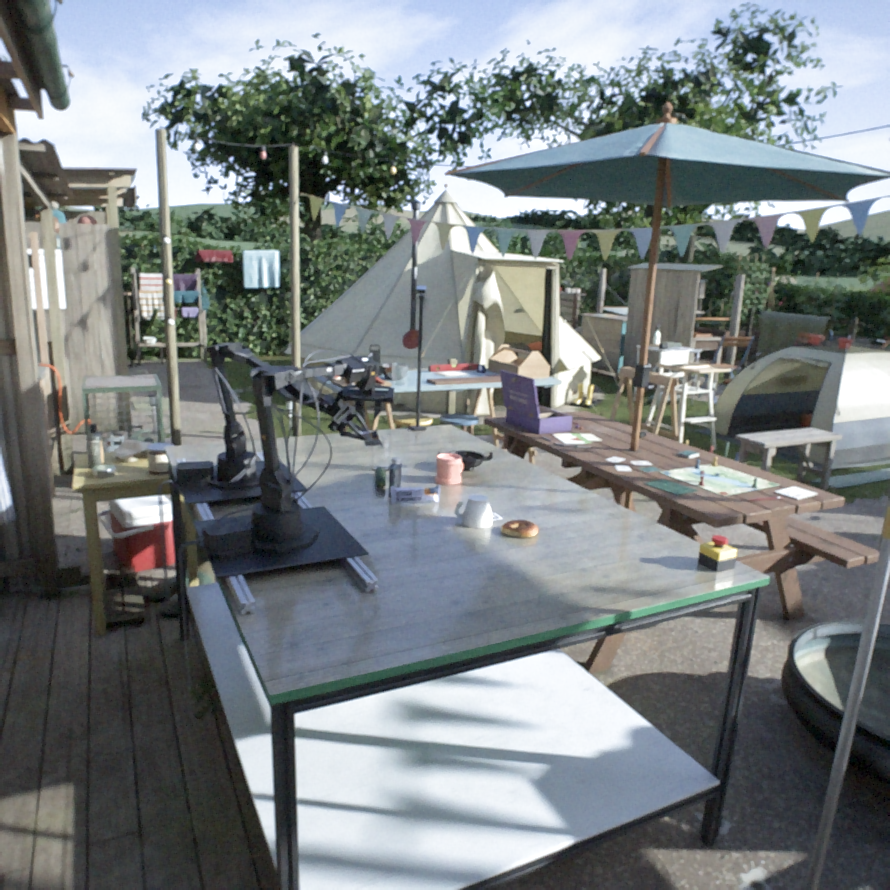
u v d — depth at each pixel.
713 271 15.368
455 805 1.851
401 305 8.196
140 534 3.635
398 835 1.745
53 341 4.976
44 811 2.062
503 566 1.838
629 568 1.851
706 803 2.019
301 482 2.347
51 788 2.155
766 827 2.100
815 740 2.508
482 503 2.096
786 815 2.149
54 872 1.855
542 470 2.710
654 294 9.588
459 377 5.445
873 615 1.534
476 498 2.116
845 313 13.338
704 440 6.974
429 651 1.424
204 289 10.916
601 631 1.618
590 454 3.420
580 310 14.113
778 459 6.355
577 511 2.270
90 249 6.060
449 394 7.081
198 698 2.640
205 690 2.691
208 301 10.972
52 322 4.945
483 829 1.773
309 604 1.600
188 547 3.116
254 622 1.511
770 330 10.302
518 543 1.993
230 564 1.705
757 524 3.434
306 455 2.802
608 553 1.944
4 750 2.309
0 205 2.973
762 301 13.783
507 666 2.512
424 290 3.130
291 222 5.877
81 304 6.196
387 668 1.361
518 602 1.645
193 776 2.238
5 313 3.092
